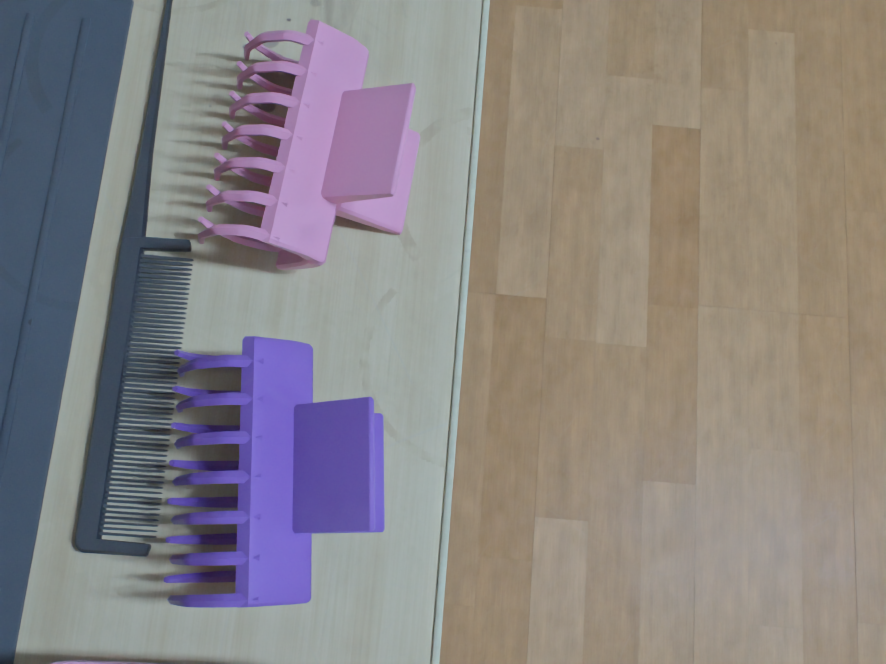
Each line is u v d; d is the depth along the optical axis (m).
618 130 1.198
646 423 1.106
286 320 0.300
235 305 0.300
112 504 0.284
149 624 0.276
